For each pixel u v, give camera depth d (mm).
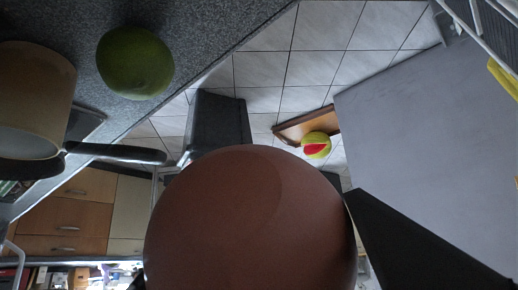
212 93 1784
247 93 1822
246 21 291
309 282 56
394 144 1545
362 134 1688
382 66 1691
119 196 2520
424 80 1537
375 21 1382
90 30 285
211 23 290
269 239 54
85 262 2180
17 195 690
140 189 2689
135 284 83
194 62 338
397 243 53
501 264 1128
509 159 1205
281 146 2591
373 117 1672
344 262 64
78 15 269
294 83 1769
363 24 1392
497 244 1152
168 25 288
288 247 55
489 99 1314
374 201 68
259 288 53
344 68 1679
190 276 54
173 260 56
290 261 55
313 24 1367
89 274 2695
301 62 1601
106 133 469
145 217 2631
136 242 2492
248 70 1625
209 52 325
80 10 264
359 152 1667
